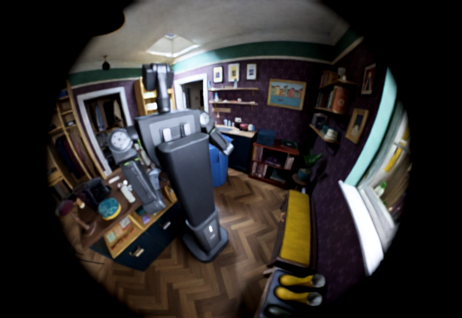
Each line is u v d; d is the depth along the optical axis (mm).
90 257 549
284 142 1849
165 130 350
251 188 2005
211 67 2015
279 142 1962
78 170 1117
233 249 1083
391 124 314
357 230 358
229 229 1318
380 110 346
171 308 459
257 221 1416
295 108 1664
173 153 317
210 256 837
